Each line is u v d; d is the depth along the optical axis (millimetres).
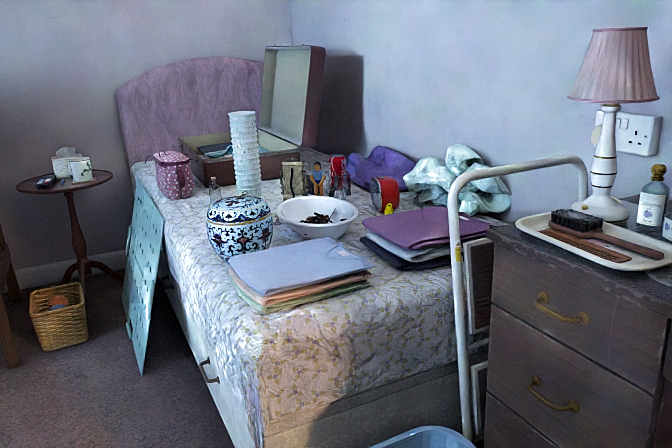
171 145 2723
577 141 1380
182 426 1647
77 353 2069
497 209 1637
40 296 2233
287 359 1088
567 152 1415
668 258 814
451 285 1248
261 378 1074
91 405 1762
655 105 1178
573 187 1417
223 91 2769
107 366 1976
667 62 1138
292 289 1142
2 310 1929
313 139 2230
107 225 2765
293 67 2470
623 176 1280
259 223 1333
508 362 1064
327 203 1652
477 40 1642
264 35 2853
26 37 2396
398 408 1303
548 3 1384
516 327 1025
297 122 2425
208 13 2702
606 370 854
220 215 1314
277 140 2478
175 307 2175
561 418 960
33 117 2491
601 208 1021
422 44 1894
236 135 1607
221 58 2734
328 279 1157
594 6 1268
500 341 1075
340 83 2510
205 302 1298
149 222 2026
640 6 1168
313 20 2649
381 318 1167
